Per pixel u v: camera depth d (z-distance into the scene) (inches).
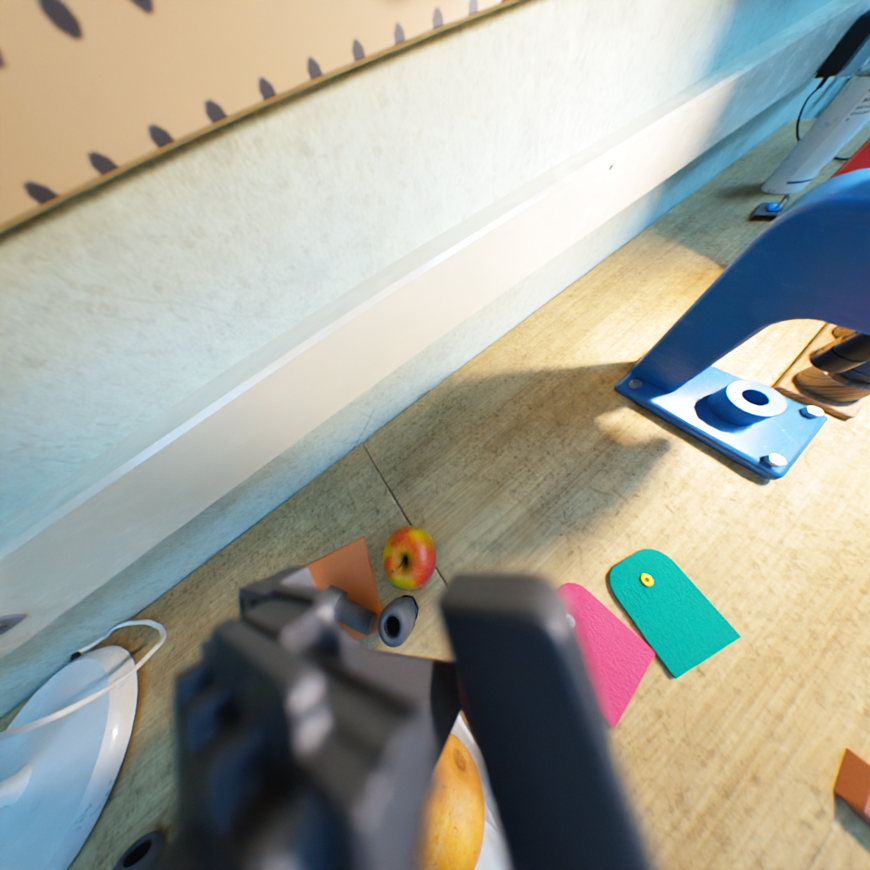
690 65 9.49
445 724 3.59
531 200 7.79
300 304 6.79
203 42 2.90
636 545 8.21
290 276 6.17
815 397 8.88
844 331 9.58
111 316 4.66
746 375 10.25
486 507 10.14
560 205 8.66
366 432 13.45
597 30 6.49
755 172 18.12
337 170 5.30
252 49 3.14
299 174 4.97
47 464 5.55
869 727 5.27
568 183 8.14
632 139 8.67
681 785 5.53
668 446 9.59
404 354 9.05
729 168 19.31
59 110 2.65
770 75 11.48
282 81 3.47
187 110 3.16
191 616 10.67
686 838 5.15
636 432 10.19
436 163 6.42
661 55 8.32
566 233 10.06
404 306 7.52
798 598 6.60
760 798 5.17
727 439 8.67
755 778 5.32
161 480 6.33
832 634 6.11
